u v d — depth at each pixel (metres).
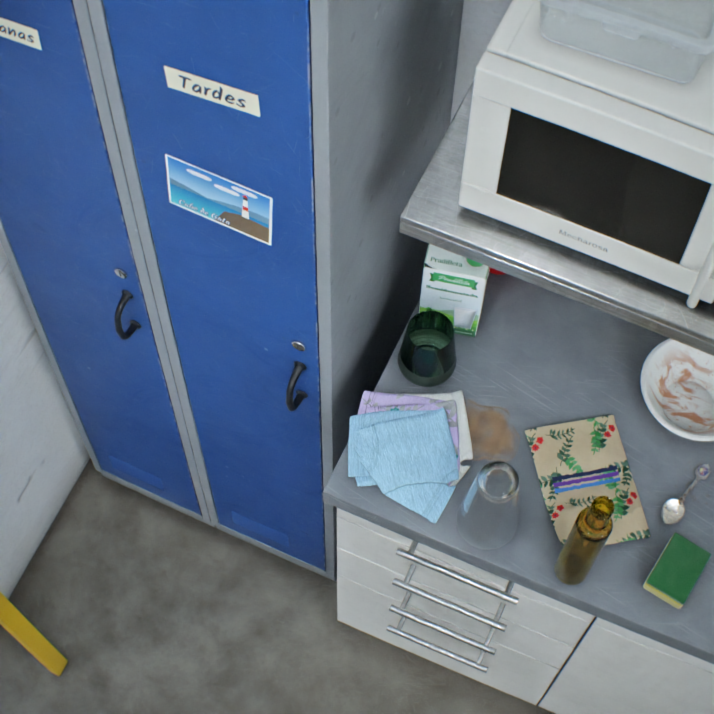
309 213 1.446
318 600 2.602
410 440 1.764
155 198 1.574
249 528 2.535
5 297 2.086
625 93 1.223
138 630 2.563
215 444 2.219
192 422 2.179
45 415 2.435
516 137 1.304
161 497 2.639
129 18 1.274
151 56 1.316
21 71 1.454
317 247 1.502
